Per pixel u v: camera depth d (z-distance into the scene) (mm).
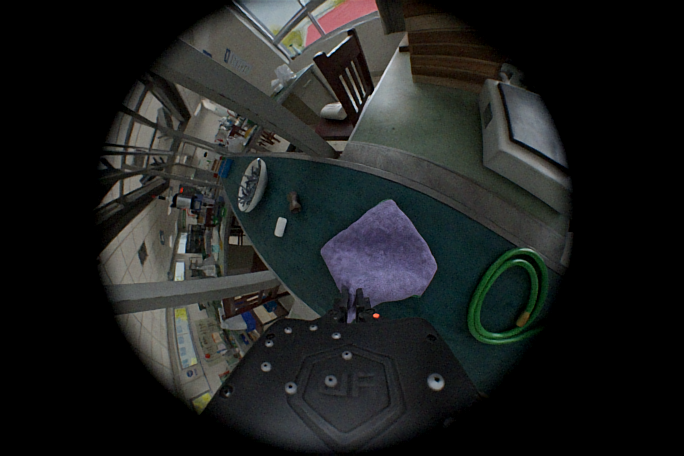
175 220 3484
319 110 1058
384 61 682
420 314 151
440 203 165
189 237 4656
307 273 292
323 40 551
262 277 326
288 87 637
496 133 55
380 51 549
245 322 765
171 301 76
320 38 521
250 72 1079
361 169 248
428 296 153
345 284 141
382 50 525
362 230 211
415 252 173
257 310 1860
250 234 470
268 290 870
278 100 655
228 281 229
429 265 150
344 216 258
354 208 249
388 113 220
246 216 510
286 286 327
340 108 573
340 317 82
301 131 225
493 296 73
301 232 312
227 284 218
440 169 164
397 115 208
